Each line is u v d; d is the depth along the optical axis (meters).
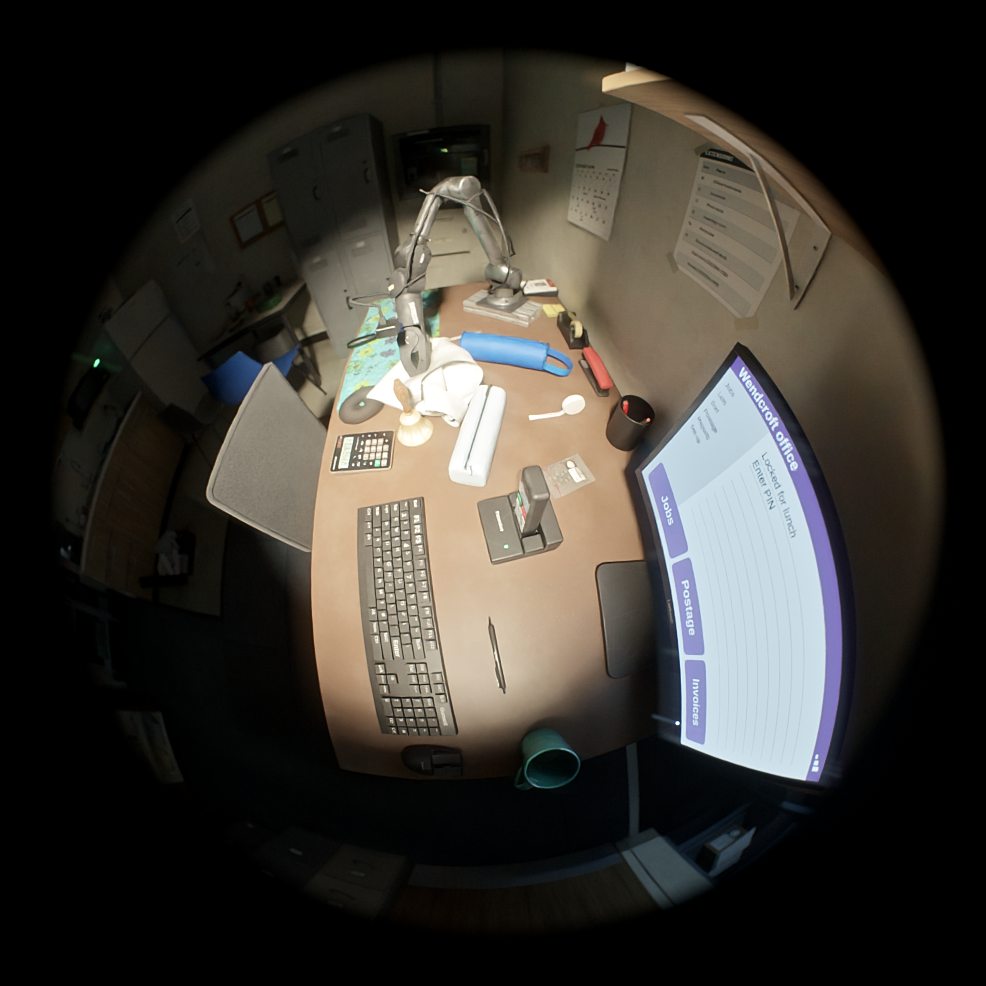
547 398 0.652
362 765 0.306
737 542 0.228
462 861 0.478
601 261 0.547
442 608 0.454
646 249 0.370
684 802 0.569
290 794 0.560
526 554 0.462
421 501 0.521
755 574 0.197
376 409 0.627
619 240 0.436
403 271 0.480
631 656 0.398
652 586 0.450
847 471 0.130
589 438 0.603
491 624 0.436
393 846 0.498
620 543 0.501
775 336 0.194
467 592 0.466
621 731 0.345
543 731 0.341
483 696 0.388
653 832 0.470
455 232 1.381
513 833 0.604
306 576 1.166
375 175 0.680
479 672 0.407
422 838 0.560
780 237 0.076
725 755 0.148
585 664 0.409
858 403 0.097
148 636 0.758
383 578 0.455
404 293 0.503
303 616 1.078
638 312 0.491
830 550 0.107
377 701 0.366
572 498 0.541
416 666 0.390
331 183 0.625
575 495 0.544
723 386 0.231
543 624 0.442
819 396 0.155
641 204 0.302
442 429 0.611
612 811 0.633
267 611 1.066
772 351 0.209
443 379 0.579
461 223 1.318
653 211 0.287
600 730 0.350
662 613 0.428
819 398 0.156
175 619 0.915
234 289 1.149
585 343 0.722
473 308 0.821
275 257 1.120
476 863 0.472
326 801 0.600
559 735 0.328
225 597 1.063
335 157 0.469
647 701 0.367
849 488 0.129
